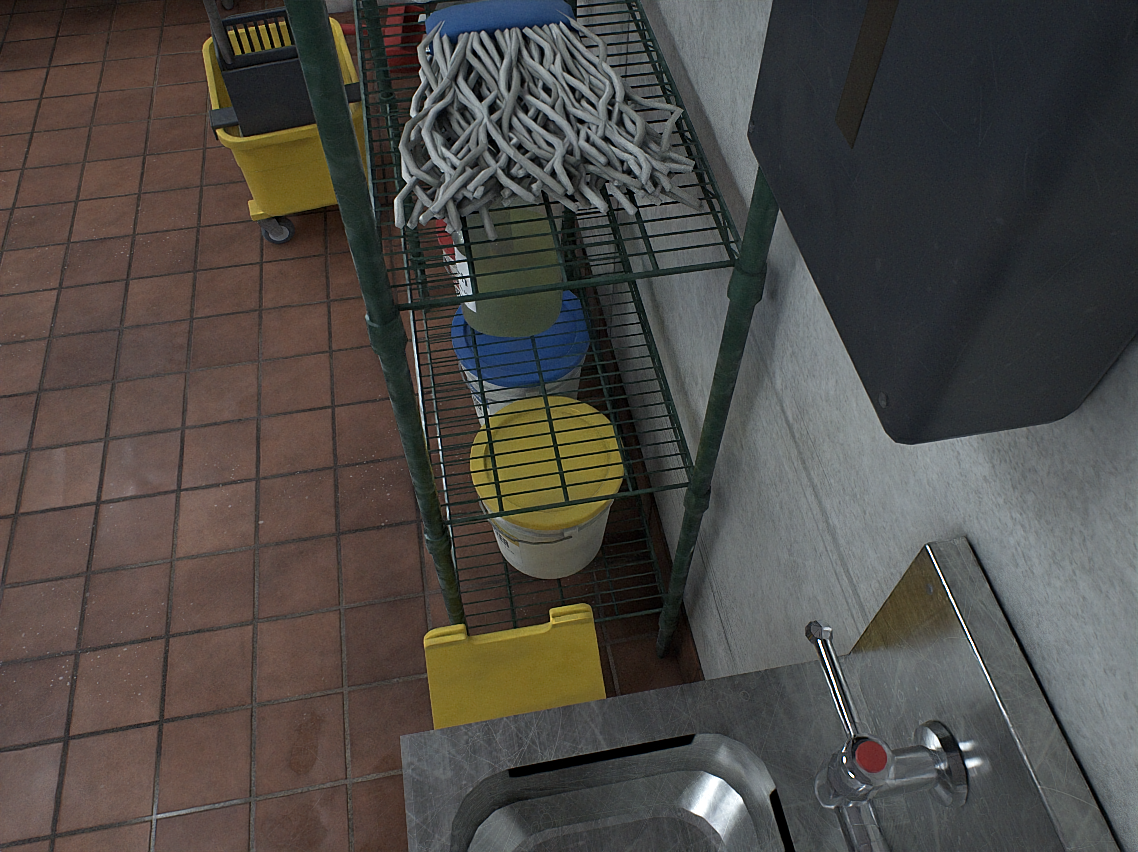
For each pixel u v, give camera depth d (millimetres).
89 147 2479
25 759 1535
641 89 1294
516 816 781
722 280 1045
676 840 787
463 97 929
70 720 1574
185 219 2311
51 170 2423
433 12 1007
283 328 2097
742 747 714
